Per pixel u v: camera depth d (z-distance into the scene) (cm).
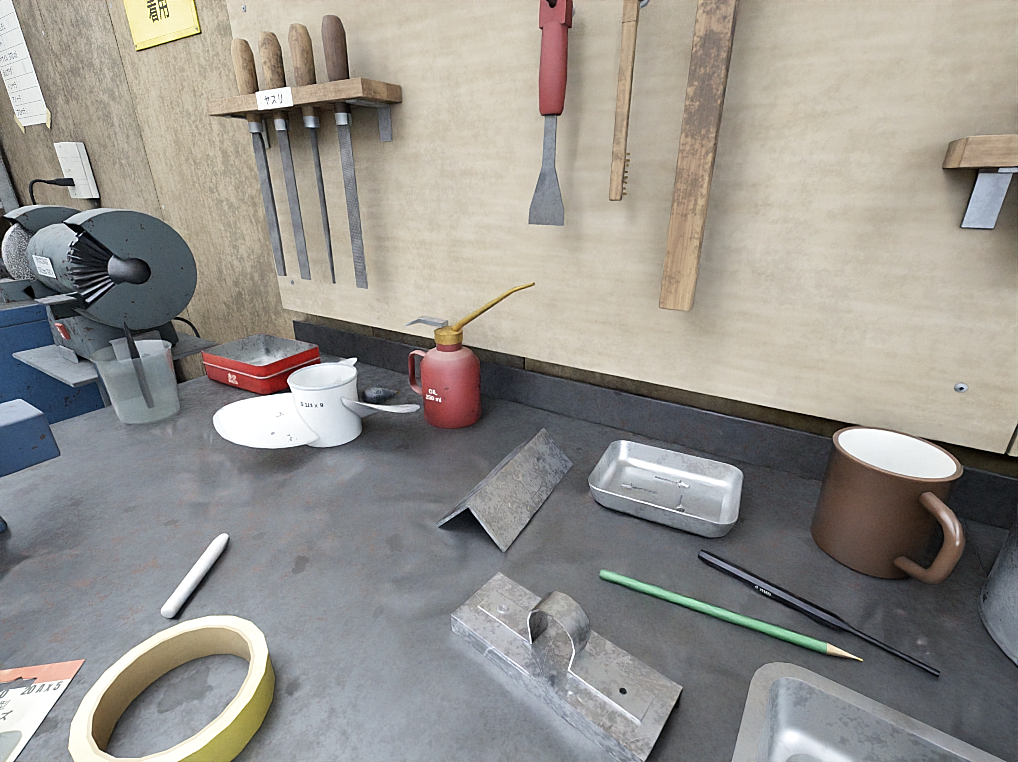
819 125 38.2
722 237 44.4
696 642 32.3
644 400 56.6
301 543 41.4
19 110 124.4
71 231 75.2
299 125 68.0
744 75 39.6
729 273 45.0
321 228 72.5
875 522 36.0
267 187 70.2
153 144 97.0
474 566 38.8
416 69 55.4
